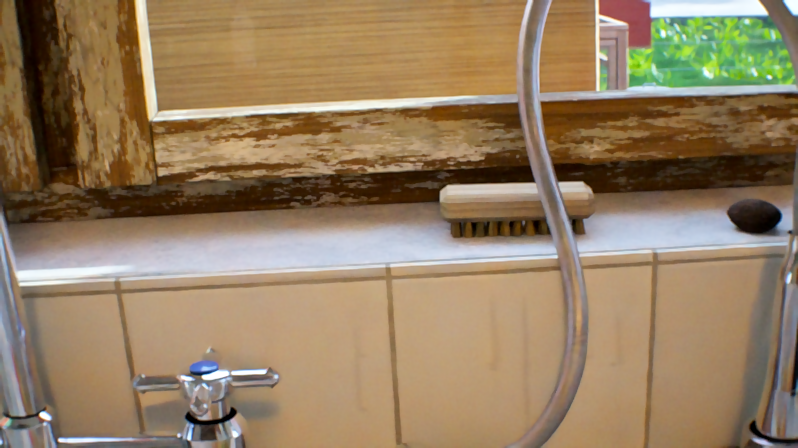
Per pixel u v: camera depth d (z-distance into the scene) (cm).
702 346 65.1
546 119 70.1
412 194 75.2
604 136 70.7
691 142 71.2
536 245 64.4
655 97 70.0
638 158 71.4
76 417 64.5
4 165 69.2
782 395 59.4
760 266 63.4
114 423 64.8
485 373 64.9
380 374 64.5
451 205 65.3
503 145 70.6
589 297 63.5
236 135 69.4
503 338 64.1
